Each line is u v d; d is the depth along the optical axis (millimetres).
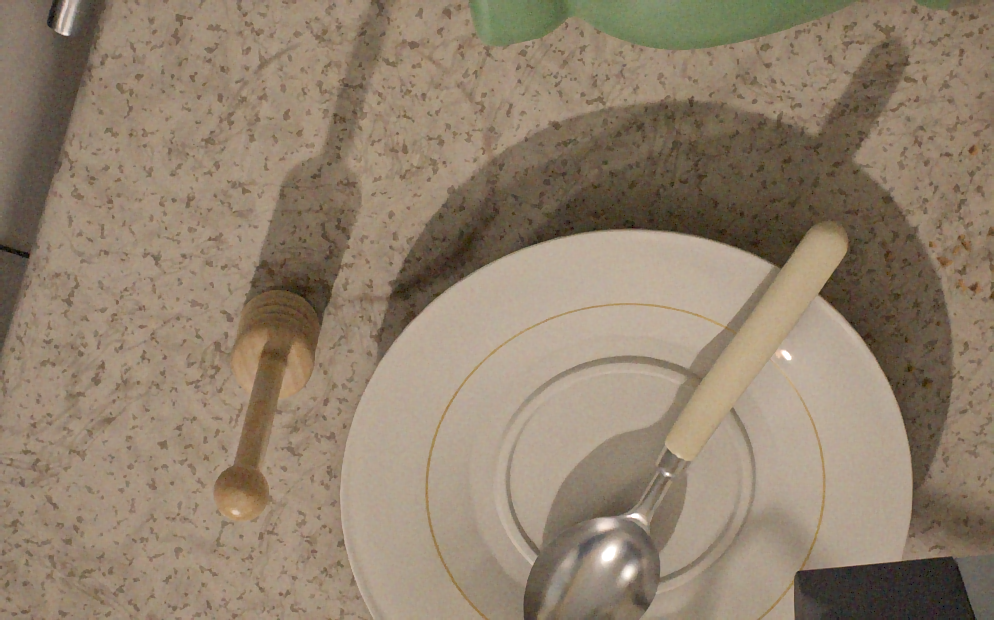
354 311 715
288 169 702
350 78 694
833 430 712
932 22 690
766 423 719
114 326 717
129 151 701
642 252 691
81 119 699
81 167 702
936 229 709
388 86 695
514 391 716
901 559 718
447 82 695
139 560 739
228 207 706
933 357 721
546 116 698
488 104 697
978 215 707
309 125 699
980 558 170
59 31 809
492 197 705
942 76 695
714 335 707
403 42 691
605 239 689
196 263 711
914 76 695
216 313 715
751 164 703
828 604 166
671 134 700
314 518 735
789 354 704
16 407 724
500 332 702
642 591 726
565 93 696
